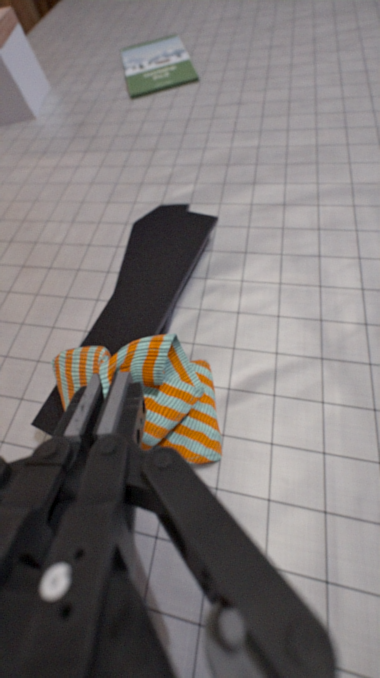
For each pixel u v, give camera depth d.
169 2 0.556
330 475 0.161
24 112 0.398
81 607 0.050
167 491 0.073
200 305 0.225
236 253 0.245
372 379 0.182
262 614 0.052
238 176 0.290
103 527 0.062
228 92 0.369
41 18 1.113
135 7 0.569
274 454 0.170
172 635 0.140
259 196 0.273
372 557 0.143
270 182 0.280
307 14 0.446
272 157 0.297
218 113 0.349
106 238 0.275
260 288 0.225
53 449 0.085
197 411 0.171
